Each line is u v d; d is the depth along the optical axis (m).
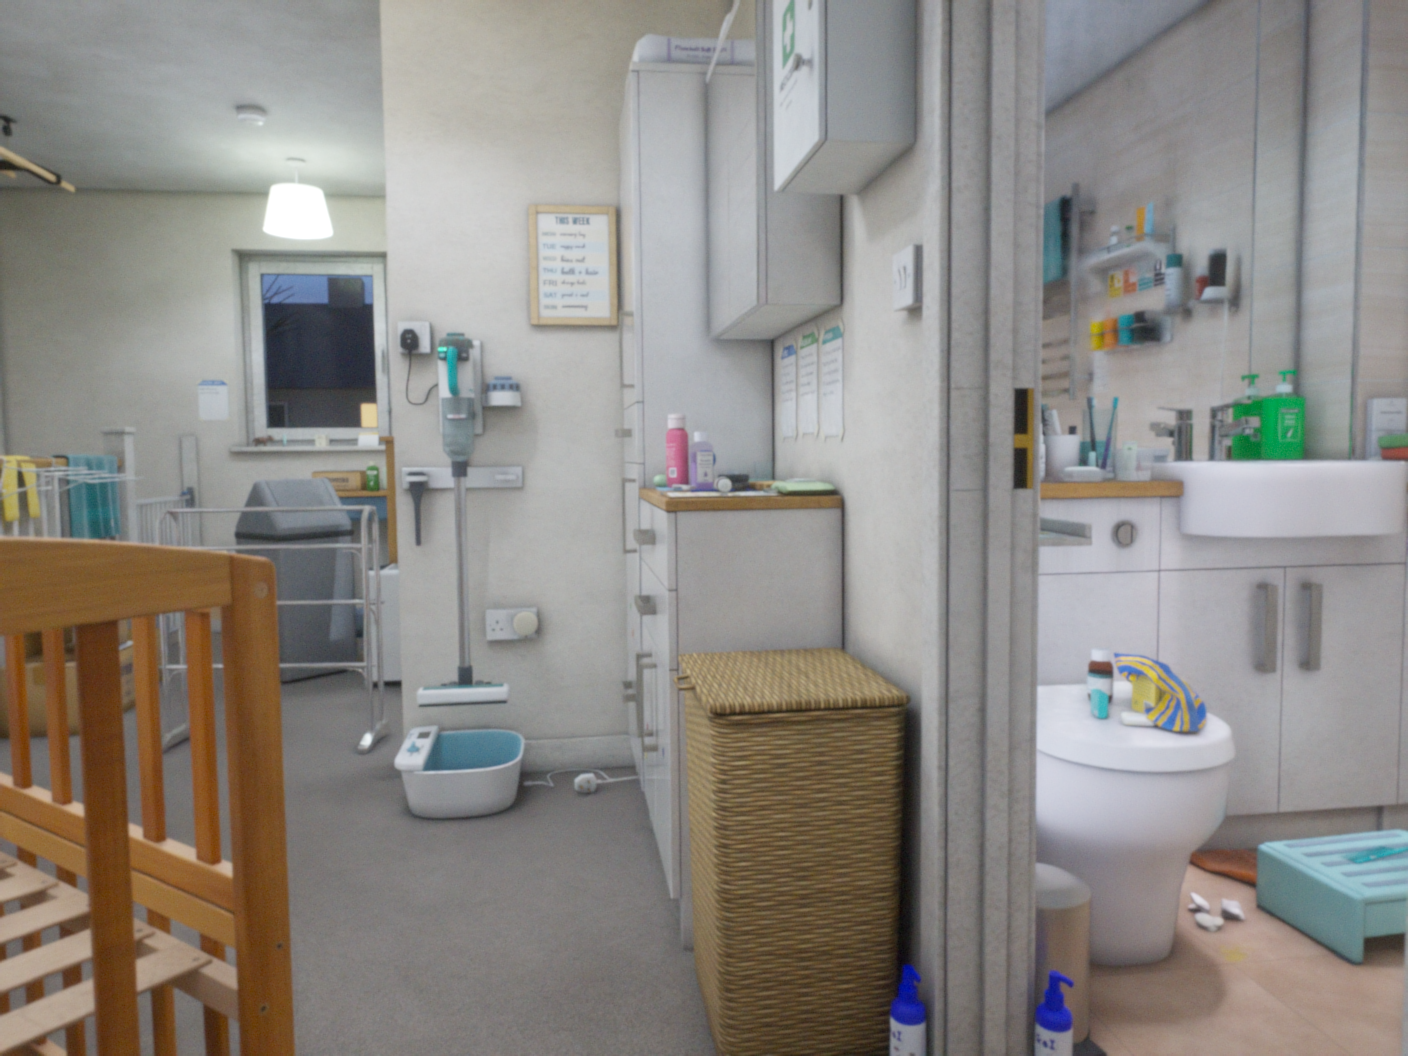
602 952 1.903
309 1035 1.641
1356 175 2.377
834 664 1.709
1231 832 2.342
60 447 5.250
